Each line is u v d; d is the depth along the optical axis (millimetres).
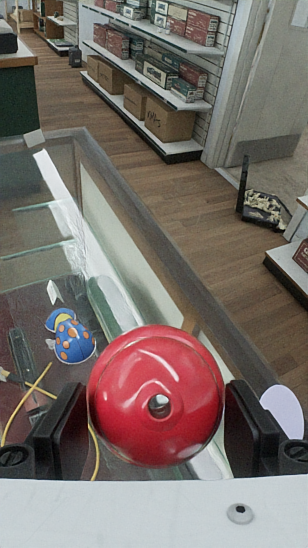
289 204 2610
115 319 701
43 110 3280
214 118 2600
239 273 1995
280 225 2332
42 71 4200
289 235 2249
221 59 2292
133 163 2728
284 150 3114
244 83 2325
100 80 3573
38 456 86
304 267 1900
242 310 1801
